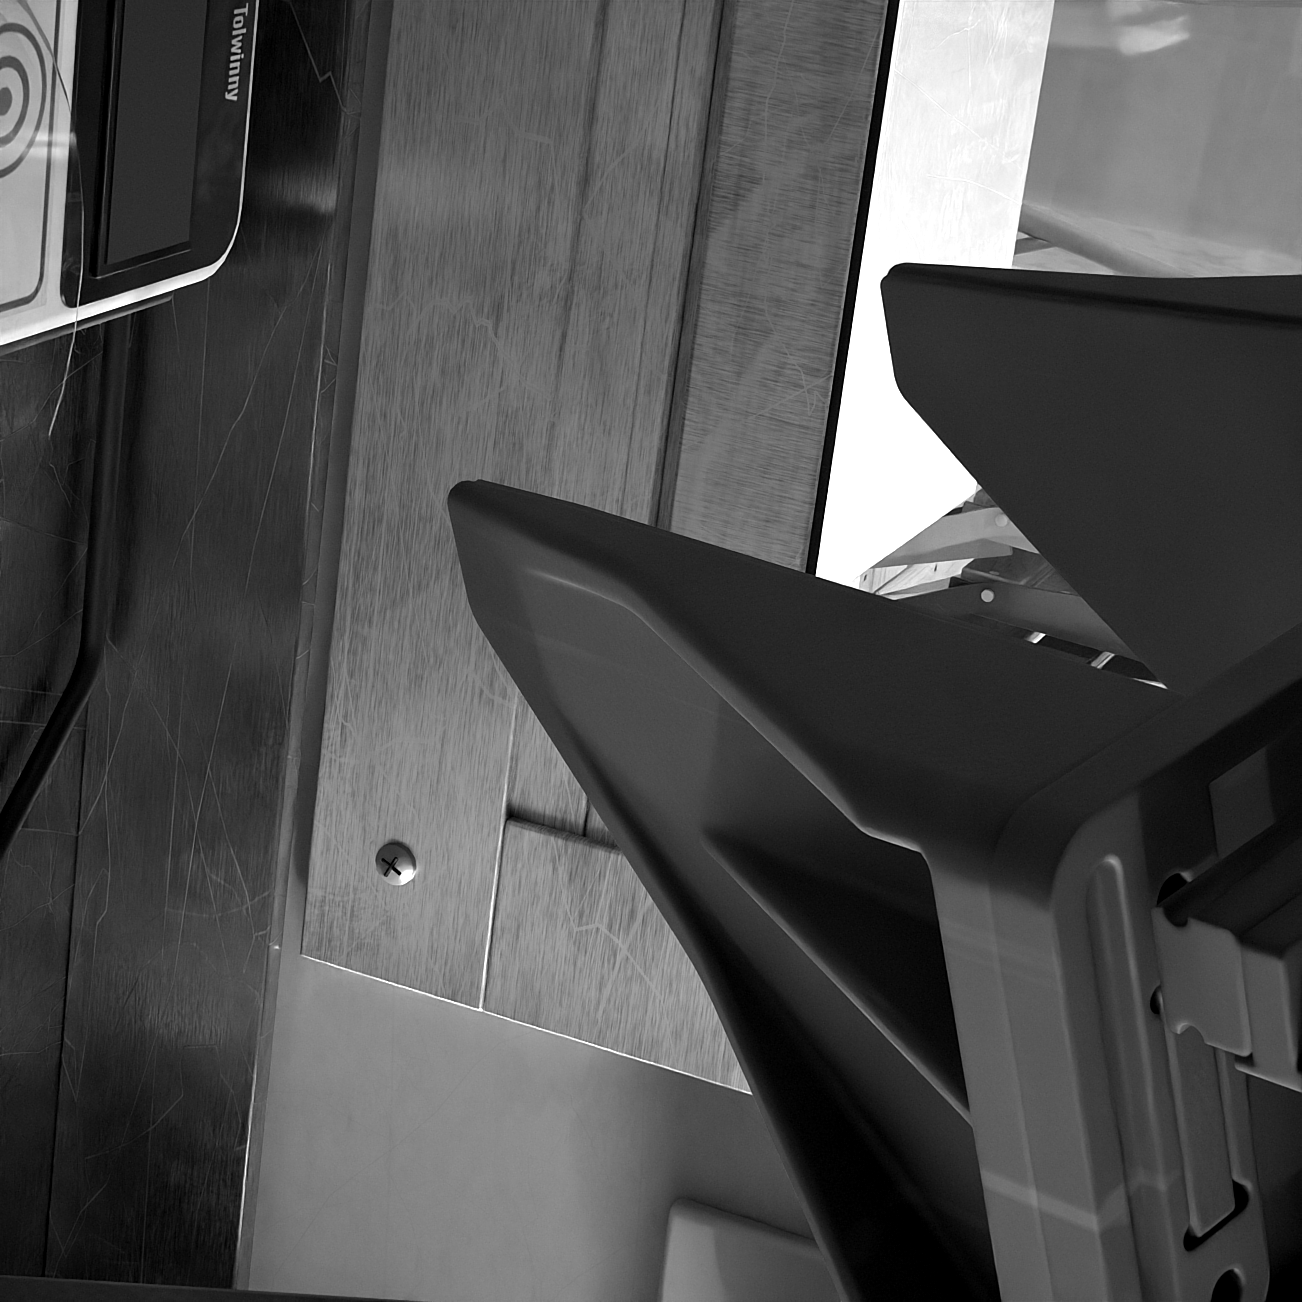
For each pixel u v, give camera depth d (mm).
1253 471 287
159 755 623
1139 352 290
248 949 626
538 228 574
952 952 216
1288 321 279
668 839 270
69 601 612
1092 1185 215
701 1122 611
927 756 219
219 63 537
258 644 608
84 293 516
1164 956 212
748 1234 605
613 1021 608
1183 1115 220
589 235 574
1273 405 282
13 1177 644
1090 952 211
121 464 610
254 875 621
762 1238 605
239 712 613
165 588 613
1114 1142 216
